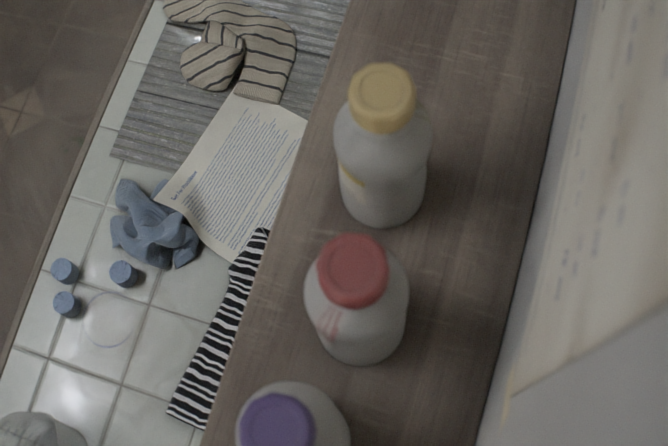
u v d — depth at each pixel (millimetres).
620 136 275
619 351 205
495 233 533
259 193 1012
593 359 233
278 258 538
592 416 213
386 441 495
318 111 570
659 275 179
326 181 553
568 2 587
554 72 569
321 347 517
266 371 514
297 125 1039
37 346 969
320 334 462
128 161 1041
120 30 2117
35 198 1974
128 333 967
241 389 511
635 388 179
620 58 314
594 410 213
